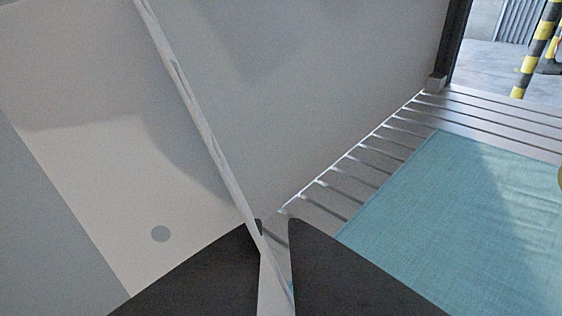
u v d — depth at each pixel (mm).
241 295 74
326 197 576
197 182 123
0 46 100
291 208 561
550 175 583
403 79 748
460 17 773
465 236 491
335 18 476
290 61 439
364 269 83
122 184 117
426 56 799
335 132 606
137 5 67
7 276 278
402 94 778
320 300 71
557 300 407
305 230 109
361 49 562
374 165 639
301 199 576
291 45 429
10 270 277
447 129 719
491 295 417
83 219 117
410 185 585
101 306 361
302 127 519
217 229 129
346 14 492
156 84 112
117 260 123
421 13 686
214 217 127
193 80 339
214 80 359
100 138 112
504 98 809
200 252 94
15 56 102
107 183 116
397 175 608
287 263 475
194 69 335
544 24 1435
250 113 420
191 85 340
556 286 422
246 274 83
